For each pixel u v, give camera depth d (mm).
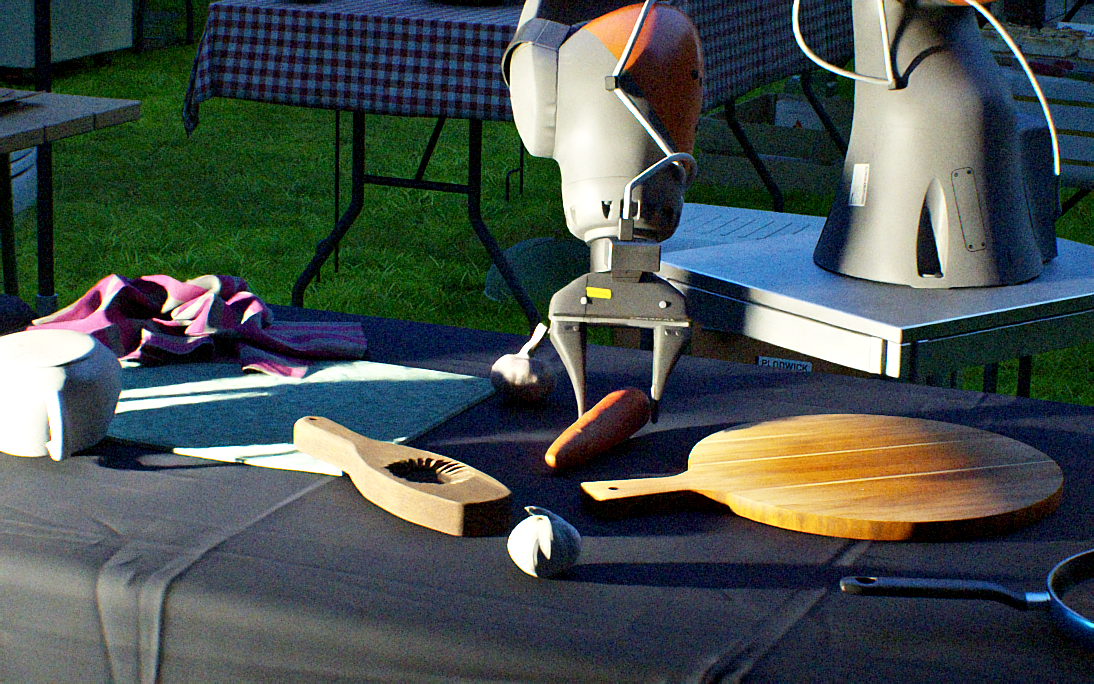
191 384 2324
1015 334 2587
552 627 1757
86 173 7358
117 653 1835
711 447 2128
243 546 1903
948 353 2530
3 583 1867
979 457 2117
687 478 2042
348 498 2025
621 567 1882
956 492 2022
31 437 2090
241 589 1812
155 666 1824
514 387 2287
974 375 5369
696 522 1988
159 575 1836
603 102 2185
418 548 1911
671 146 2200
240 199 7042
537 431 2222
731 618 1782
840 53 6424
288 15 5094
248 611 1794
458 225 6748
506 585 1837
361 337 2519
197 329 2433
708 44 5578
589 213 2191
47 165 5146
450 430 2218
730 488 2019
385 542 1922
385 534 1941
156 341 2390
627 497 1994
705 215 5077
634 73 2188
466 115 4970
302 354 2412
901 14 2688
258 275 6072
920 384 2510
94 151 7720
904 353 2487
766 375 2426
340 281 6009
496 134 8193
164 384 2321
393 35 5011
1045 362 5464
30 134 3563
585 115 2191
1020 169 2717
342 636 1765
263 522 1960
